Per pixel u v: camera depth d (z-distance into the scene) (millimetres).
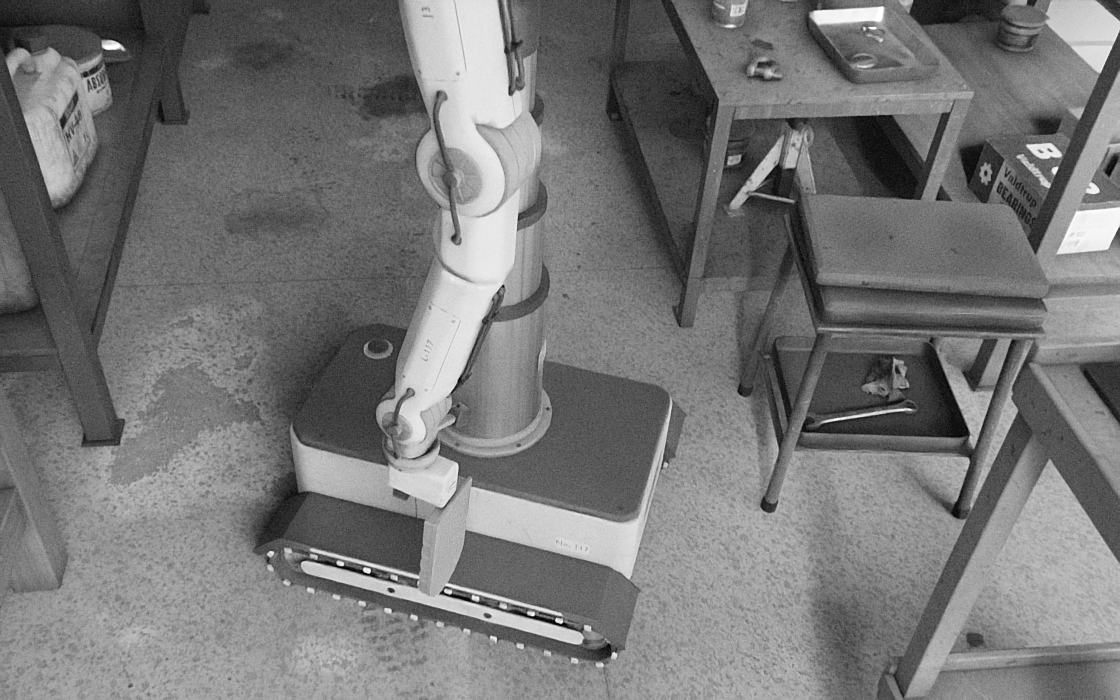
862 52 2071
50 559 1675
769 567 1819
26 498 1584
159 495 1864
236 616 1695
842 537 1876
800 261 1760
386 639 1677
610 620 1586
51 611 1687
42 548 1649
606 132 2840
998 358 2125
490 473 1614
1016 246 1701
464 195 1040
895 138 2471
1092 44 3101
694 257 2148
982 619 1769
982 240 1708
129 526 1813
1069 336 2314
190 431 1977
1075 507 1959
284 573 1729
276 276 2321
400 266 2371
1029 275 1646
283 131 2752
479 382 1563
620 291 2349
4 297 1822
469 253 1093
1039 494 1977
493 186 1026
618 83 2765
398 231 2467
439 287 1140
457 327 1168
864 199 1779
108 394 1915
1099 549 1892
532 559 1636
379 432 1664
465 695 1614
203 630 1674
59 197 2057
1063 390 977
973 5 3094
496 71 987
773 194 2364
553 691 1627
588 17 3334
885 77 1982
